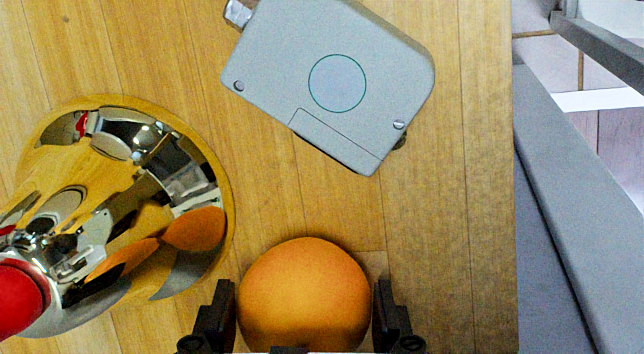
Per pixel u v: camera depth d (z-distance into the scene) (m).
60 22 0.298
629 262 0.411
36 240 0.237
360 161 0.272
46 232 0.240
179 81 0.300
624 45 0.670
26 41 0.305
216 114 0.303
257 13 0.256
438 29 0.272
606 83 1.086
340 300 0.266
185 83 0.300
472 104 0.281
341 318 0.265
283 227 0.320
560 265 0.450
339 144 0.271
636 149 1.120
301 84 0.264
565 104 1.108
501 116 0.281
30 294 0.232
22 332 0.246
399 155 0.296
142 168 0.287
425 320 0.327
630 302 0.367
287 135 0.301
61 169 0.272
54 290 0.237
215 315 0.256
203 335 0.257
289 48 0.259
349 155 0.272
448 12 0.269
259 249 0.327
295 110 0.268
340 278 0.271
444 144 0.290
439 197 0.300
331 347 0.266
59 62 0.306
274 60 0.262
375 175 0.301
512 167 0.290
